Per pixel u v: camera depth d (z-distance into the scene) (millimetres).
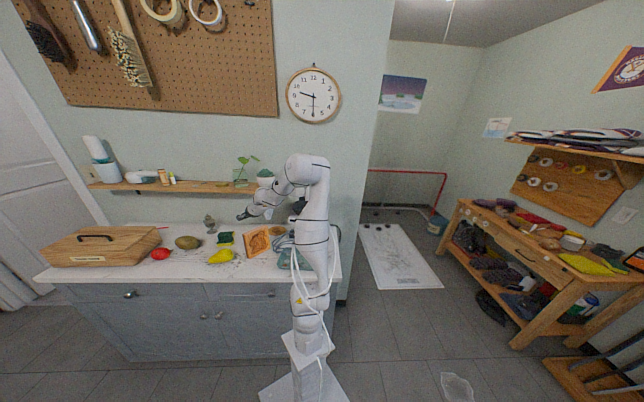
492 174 2221
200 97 818
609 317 1243
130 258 792
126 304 874
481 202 1832
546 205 1663
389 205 3395
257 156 975
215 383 1144
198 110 841
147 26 700
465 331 1511
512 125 2009
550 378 1261
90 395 1068
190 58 751
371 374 1226
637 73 1220
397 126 2805
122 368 1184
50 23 660
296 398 976
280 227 1149
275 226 1156
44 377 1126
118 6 635
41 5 661
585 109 1456
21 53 736
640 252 1097
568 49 1571
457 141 2811
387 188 3095
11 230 1396
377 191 3322
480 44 2282
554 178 1613
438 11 1640
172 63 756
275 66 795
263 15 700
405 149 2980
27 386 1087
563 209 1546
